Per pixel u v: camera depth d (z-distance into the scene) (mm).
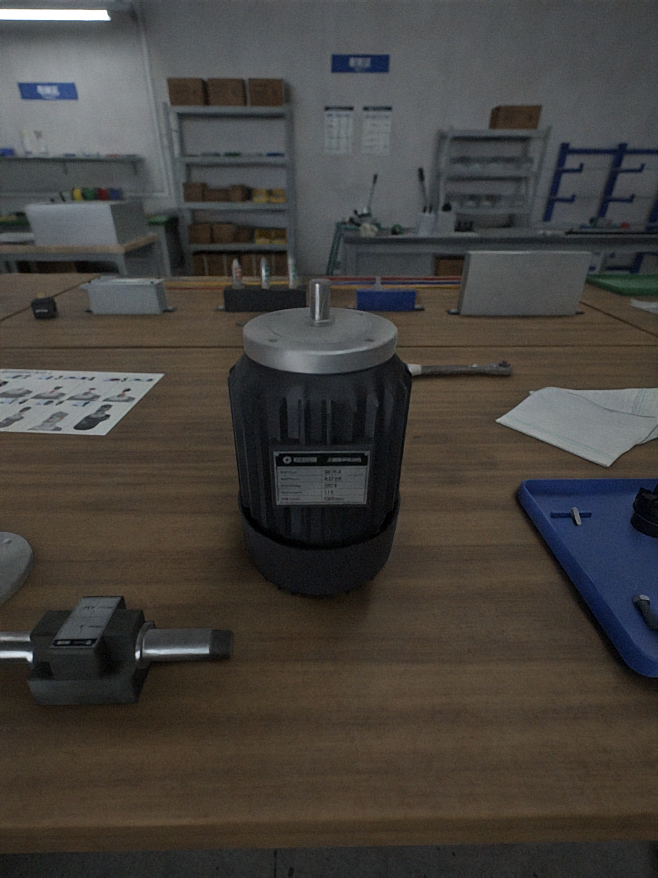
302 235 5045
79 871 821
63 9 3672
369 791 237
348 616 332
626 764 248
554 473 495
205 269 4817
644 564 373
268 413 271
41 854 842
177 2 4013
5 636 277
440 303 1187
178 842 238
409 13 4077
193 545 396
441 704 276
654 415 591
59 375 741
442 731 263
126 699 269
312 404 257
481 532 412
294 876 816
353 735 261
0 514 433
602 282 1340
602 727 265
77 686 264
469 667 297
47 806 231
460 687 286
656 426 559
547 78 4341
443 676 292
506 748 255
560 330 973
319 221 4973
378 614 334
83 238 2623
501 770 245
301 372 256
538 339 917
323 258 5178
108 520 425
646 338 924
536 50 4229
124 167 4672
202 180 4746
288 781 241
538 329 979
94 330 966
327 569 319
